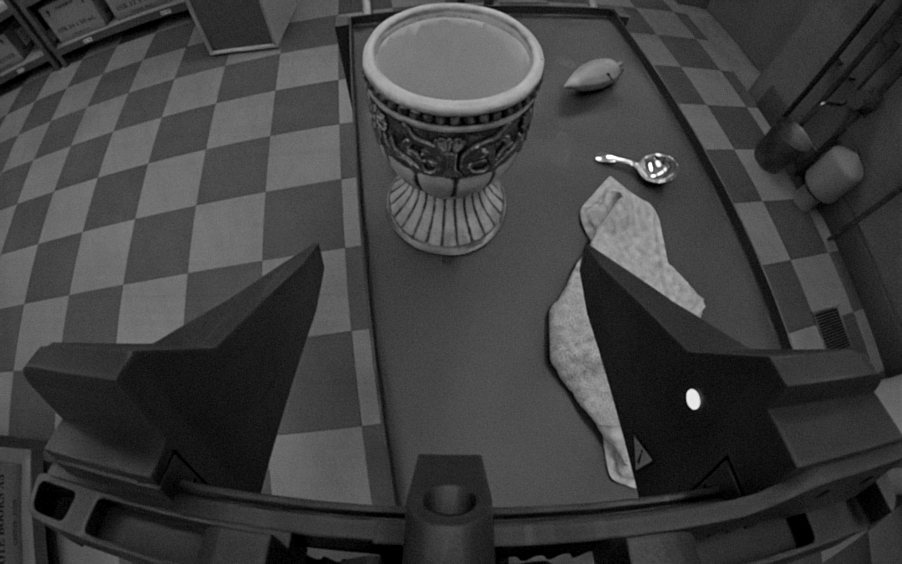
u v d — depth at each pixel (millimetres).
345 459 1135
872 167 1220
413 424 352
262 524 58
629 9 2104
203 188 1497
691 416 73
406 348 378
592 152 477
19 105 1792
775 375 51
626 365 99
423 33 294
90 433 59
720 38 2069
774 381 51
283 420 1171
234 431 83
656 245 411
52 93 1808
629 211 410
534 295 402
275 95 1703
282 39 1882
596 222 423
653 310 88
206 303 1309
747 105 1812
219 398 77
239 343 84
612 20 599
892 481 870
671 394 79
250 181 1510
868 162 1235
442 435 348
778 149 1488
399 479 333
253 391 90
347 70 624
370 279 403
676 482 76
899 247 1149
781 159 1513
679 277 391
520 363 375
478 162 284
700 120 1728
